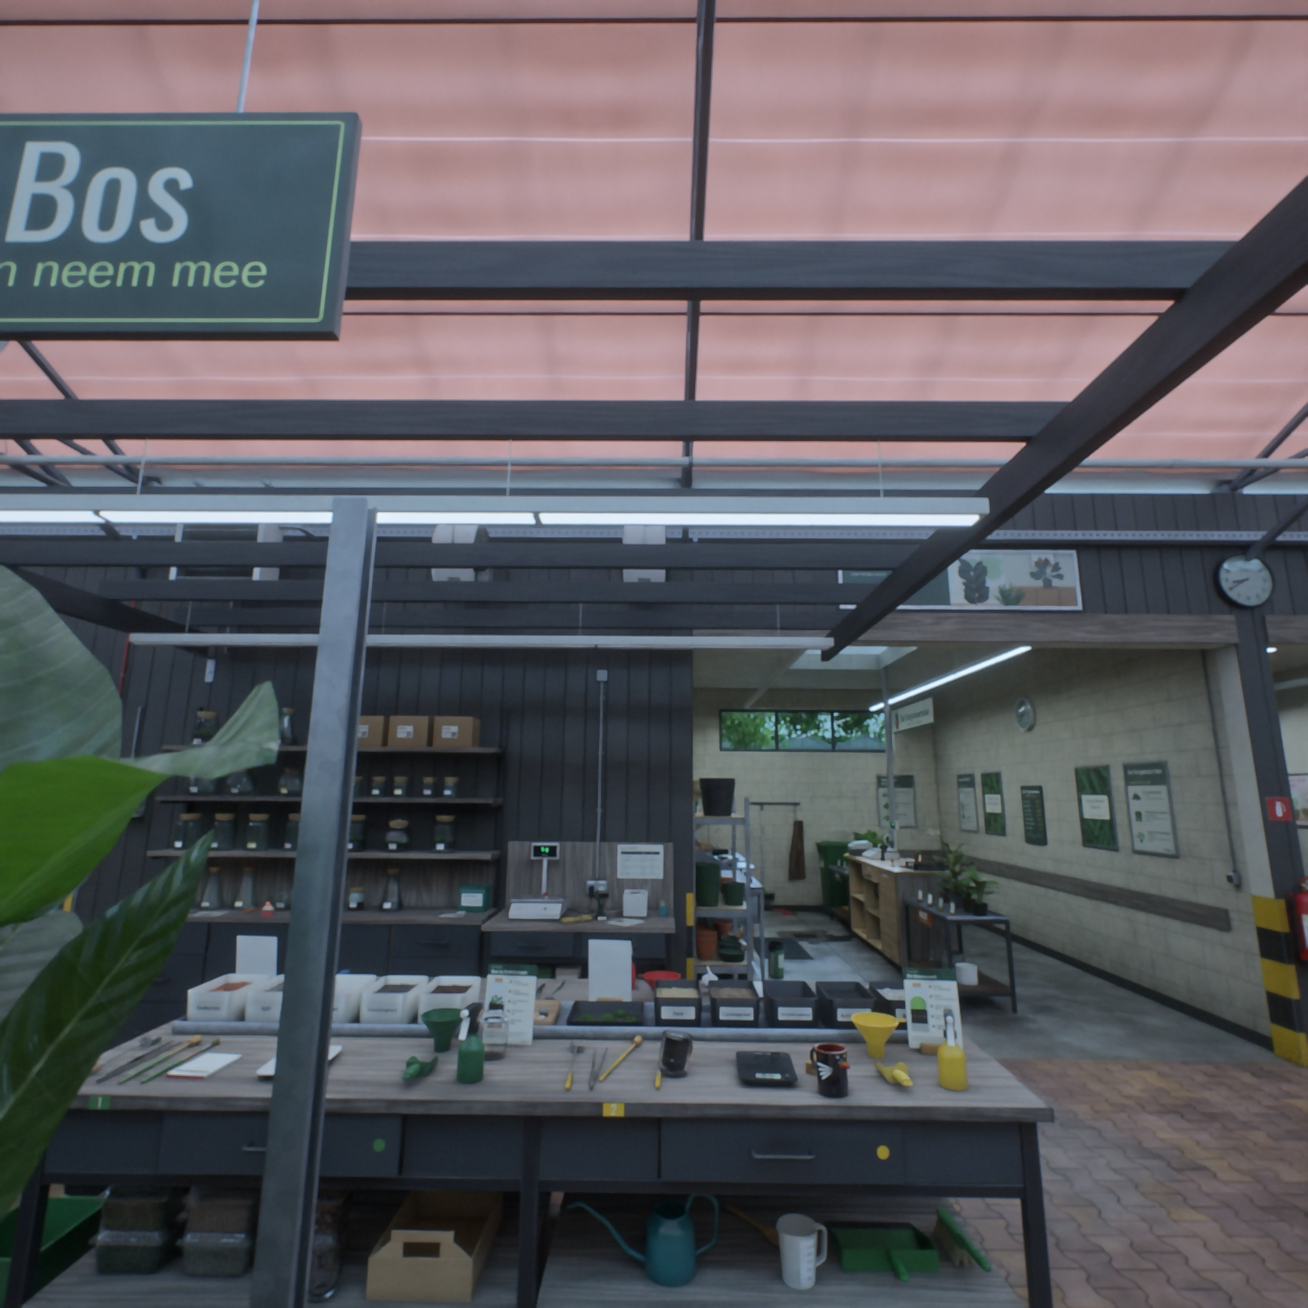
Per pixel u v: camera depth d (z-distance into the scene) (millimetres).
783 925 9078
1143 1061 4526
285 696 4967
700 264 1529
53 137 856
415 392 4683
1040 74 3171
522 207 3696
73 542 3455
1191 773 5458
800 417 2153
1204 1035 5029
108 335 807
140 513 2108
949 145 3451
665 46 3122
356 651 649
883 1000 2217
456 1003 2187
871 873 7549
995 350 4340
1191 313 1492
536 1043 2102
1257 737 4845
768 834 10363
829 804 10439
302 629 5062
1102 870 6552
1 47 3163
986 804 8889
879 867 7234
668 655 4998
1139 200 3629
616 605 5073
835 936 8406
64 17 3081
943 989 2100
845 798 10453
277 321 803
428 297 1554
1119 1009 5625
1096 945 6636
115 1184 1717
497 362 4487
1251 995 4891
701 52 2625
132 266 819
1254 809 4815
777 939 8143
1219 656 5126
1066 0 2989
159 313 807
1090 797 6732
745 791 10488
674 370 4544
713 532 5174
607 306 4179
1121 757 6291
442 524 4640
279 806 4819
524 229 3806
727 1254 1874
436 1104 1713
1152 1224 2803
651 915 4419
